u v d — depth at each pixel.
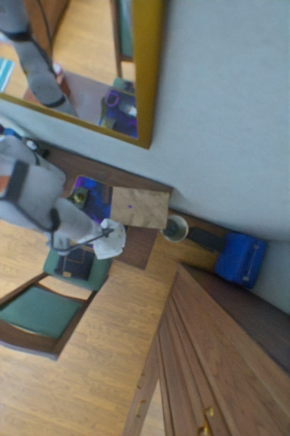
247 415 0.419
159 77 0.269
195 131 0.367
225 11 0.171
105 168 0.830
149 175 0.784
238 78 0.229
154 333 1.509
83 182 0.823
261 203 0.643
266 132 0.303
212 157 0.446
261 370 0.422
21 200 0.236
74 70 0.286
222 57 0.211
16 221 0.240
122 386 1.483
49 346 0.654
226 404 0.490
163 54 0.232
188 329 0.880
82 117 0.431
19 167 0.235
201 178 0.607
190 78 0.253
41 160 0.632
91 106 0.371
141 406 1.142
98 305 1.522
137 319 1.515
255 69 0.212
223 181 0.568
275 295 1.104
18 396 1.478
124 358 1.496
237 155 0.399
